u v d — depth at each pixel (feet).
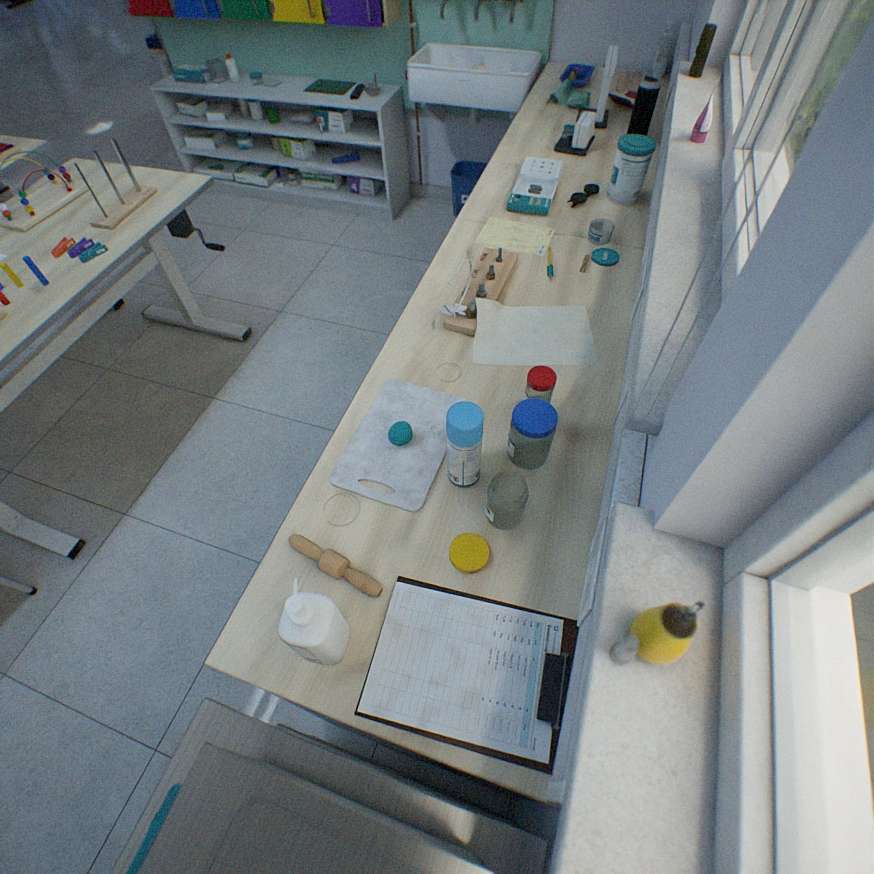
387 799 2.212
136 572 5.630
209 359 7.613
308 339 7.798
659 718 1.658
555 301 4.265
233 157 9.713
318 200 9.925
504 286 4.359
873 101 1.057
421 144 9.380
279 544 3.030
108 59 16.251
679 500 1.854
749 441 1.504
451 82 7.330
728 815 1.418
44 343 5.733
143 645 5.153
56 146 12.372
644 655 1.699
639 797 1.532
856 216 1.019
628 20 6.948
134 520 6.023
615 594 1.910
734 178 3.083
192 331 8.005
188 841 1.717
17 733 4.688
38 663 5.068
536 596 2.795
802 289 1.201
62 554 5.642
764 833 1.339
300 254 9.146
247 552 5.736
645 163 4.784
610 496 2.510
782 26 2.767
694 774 1.561
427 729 2.413
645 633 1.653
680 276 3.027
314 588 2.863
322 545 3.018
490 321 4.067
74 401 7.202
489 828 2.138
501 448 3.392
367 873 1.655
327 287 8.545
